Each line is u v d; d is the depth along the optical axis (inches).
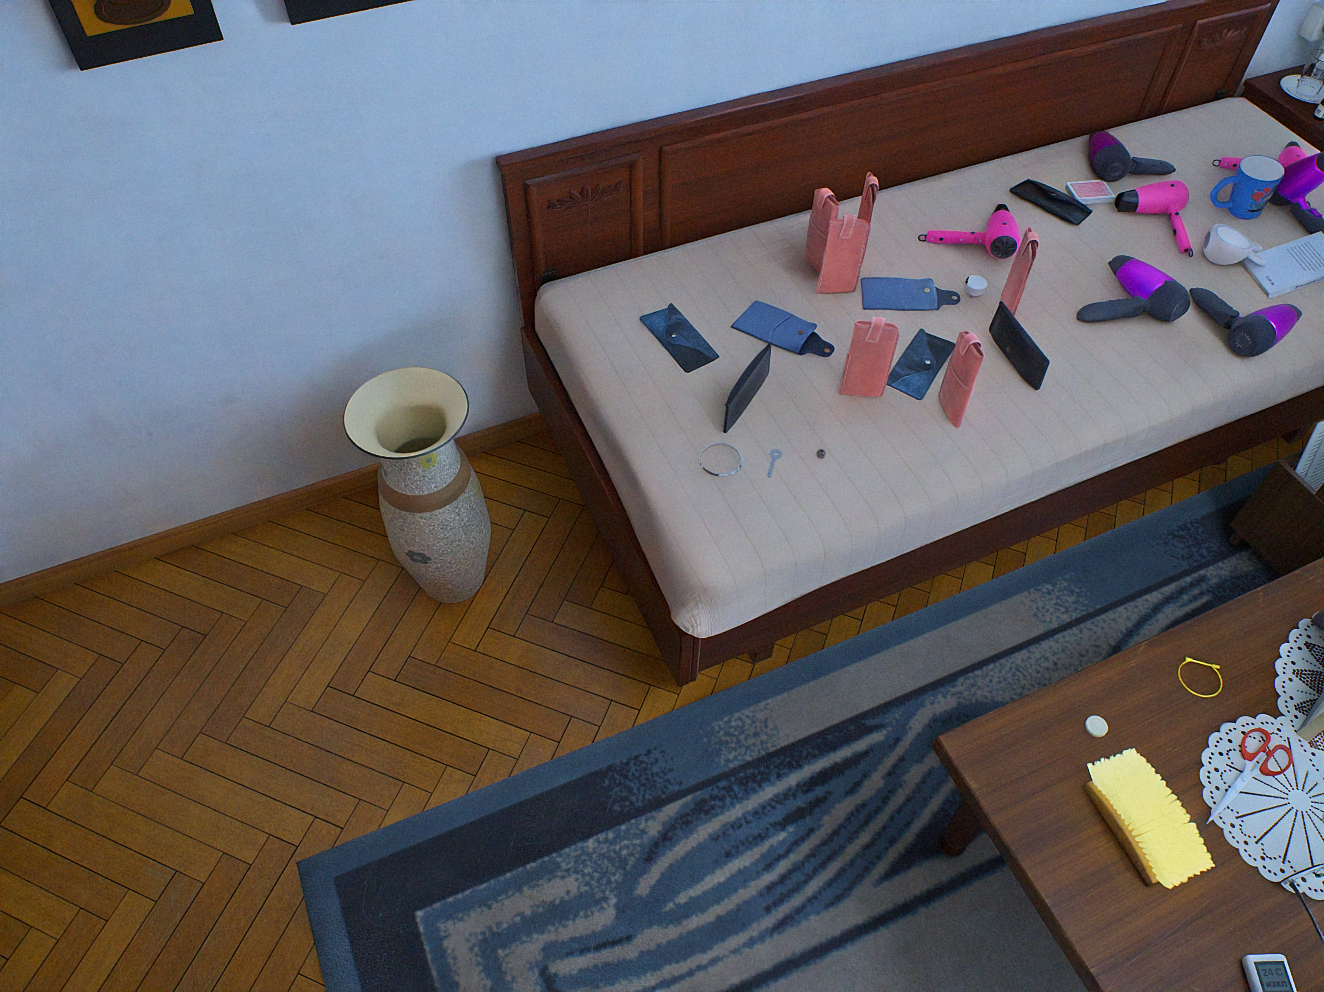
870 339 65.35
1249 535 83.67
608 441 69.77
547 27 65.36
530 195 72.06
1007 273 78.21
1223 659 58.57
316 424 82.79
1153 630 81.17
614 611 82.42
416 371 70.14
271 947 66.12
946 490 65.10
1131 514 88.82
